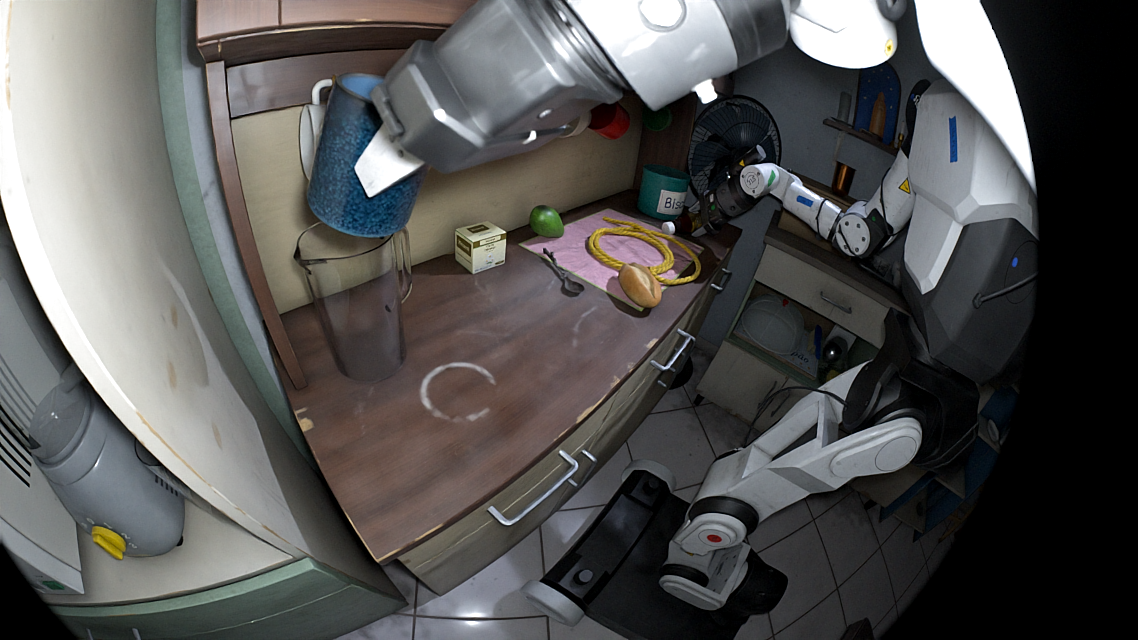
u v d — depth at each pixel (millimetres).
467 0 212
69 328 69
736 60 87
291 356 364
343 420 358
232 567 183
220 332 404
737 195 632
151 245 206
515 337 500
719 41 80
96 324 89
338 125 179
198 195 380
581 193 944
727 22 73
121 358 105
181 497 221
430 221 650
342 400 384
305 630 297
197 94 324
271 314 330
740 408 1044
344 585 278
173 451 118
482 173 684
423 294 588
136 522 139
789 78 880
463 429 361
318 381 406
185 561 164
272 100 319
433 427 361
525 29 101
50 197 63
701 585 421
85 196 98
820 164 892
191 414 172
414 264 666
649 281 551
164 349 172
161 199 263
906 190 238
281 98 325
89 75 92
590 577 553
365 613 406
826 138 836
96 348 83
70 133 79
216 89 213
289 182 450
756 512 332
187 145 343
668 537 664
